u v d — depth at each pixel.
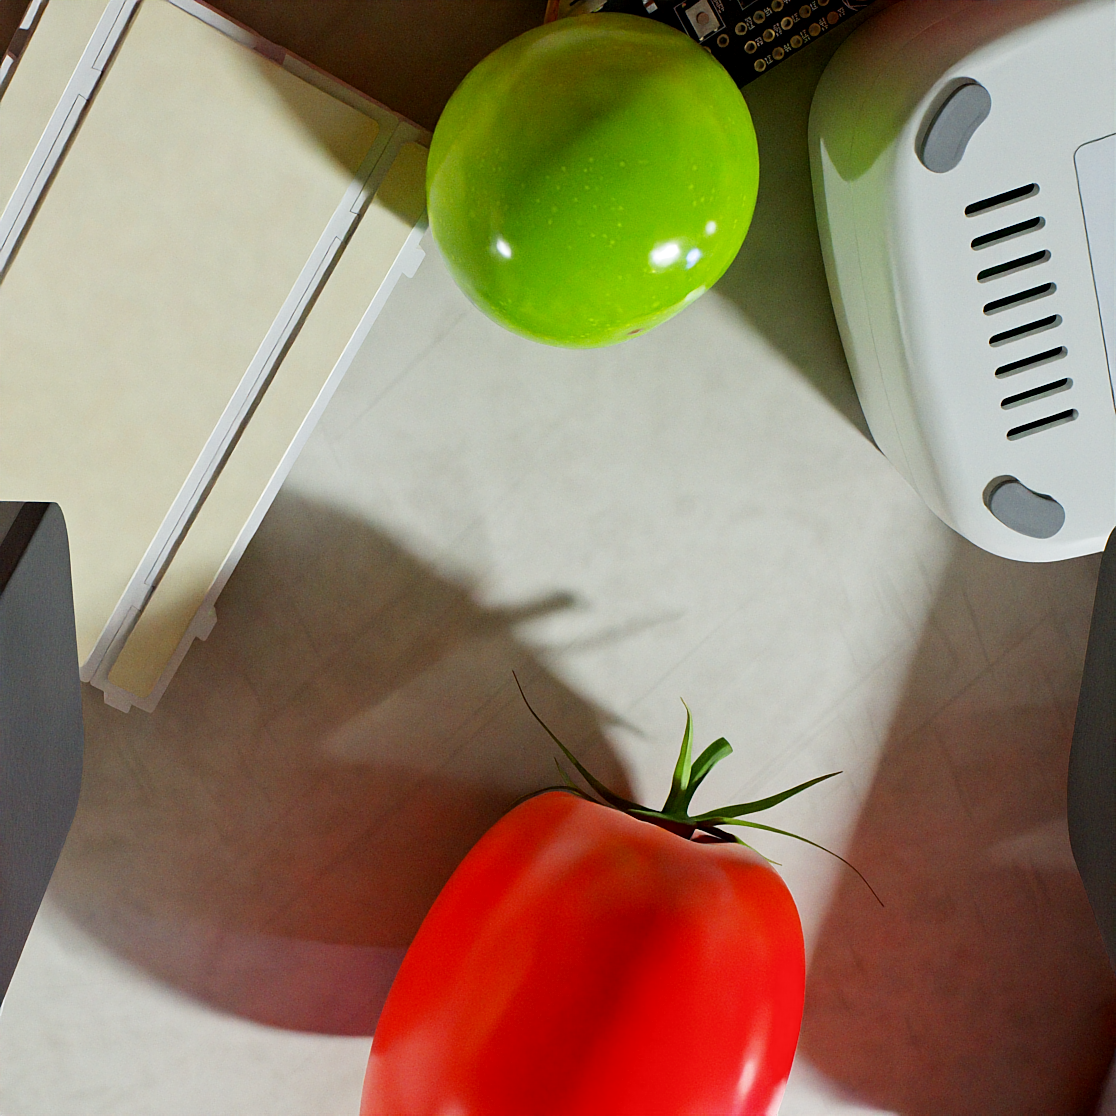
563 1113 0.279
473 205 0.253
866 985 0.339
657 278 0.253
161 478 0.289
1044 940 0.338
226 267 0.278
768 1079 0.288
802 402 0.301
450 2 0.276
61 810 0.145
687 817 0.303
